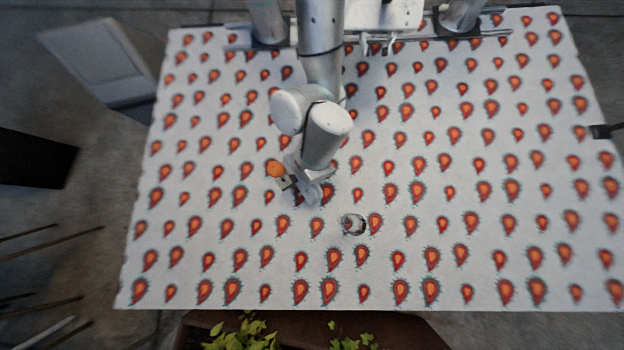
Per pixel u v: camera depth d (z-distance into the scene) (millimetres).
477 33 660
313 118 290
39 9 1875
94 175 1440
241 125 654
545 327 1085
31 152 1257
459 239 538
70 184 1433
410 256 535
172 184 618
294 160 412
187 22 1740
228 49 718
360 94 659
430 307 504
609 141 579
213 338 794
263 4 576
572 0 1584
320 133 298
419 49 688
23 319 1234
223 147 639
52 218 1379
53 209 1395
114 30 653
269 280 539
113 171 1440
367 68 681
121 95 785
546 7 702
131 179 1418
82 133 1529
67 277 1280
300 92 326
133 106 839
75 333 1119
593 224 530
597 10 1550
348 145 619
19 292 1273
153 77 767
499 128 606
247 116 661
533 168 573
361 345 778
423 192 573
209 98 686
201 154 637
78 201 1399
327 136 300
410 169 591
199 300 536
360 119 637
